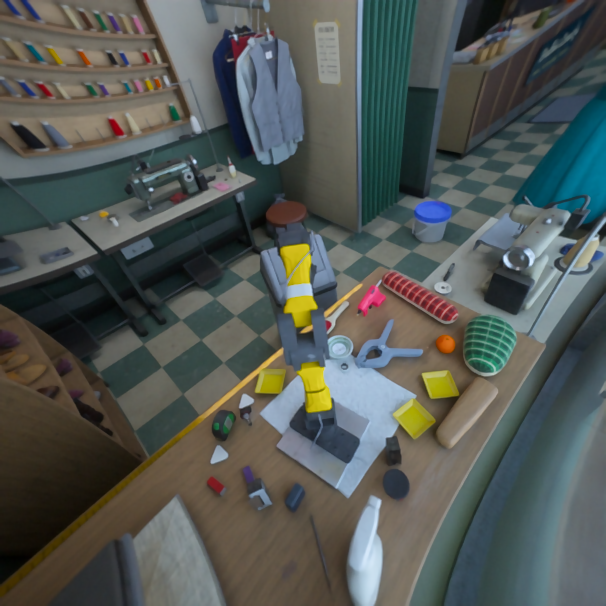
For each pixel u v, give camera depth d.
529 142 4.285
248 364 2.205
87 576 0.598
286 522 0.788
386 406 0.966
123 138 2.206
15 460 1.212
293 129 2.531
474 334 1.030
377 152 2.674
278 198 3.143
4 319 1.683
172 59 2.320
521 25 4.218
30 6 1.926
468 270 1.562
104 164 2.282
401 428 0.918
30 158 2.085
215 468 0.888
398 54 2.369
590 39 5.105
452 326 1.156
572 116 4.589
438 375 1.014
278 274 1.682
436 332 1.143
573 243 1.590
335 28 2.105
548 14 3.903
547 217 1.278
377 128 2.549
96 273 2.229
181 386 2.133
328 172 2.840
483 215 3.223
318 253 1.735
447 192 3.609
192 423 0.984
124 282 2.718
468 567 0.905
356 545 0.518
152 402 2.071
